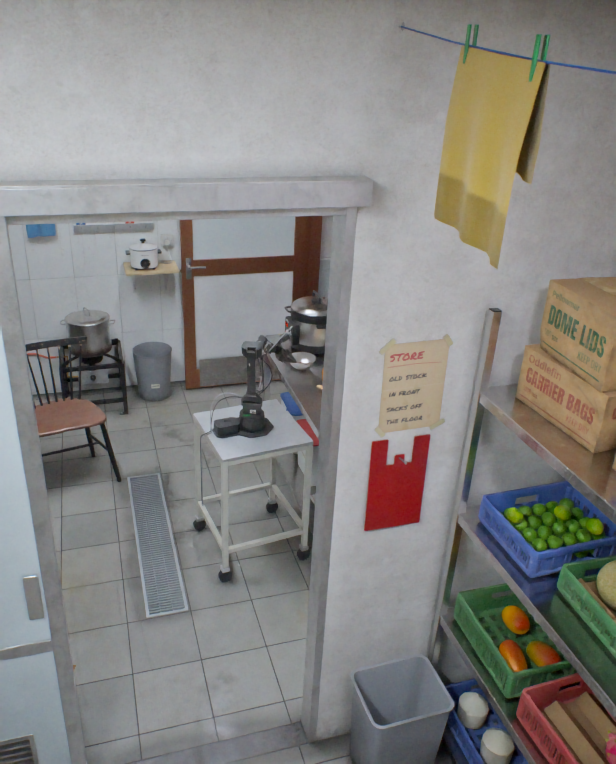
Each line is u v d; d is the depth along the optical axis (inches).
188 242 191.80
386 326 77.56
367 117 66.60
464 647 93.56
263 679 116.92
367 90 65.47
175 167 63.52
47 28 55.95
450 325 80.01
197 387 212.40
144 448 180.89
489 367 81.41
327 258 213.24
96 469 171.38
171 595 133.73
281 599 133.82
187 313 200.86
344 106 65.51
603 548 81.58
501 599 99.14
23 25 55.40
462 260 76.64
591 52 70.28
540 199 76.10
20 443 69.04
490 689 87.57
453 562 94.55
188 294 198.42
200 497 147.80
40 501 72.55
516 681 85.12
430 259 75.42
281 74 62.63
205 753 104.45
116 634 124.54
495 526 85.84
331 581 92.68
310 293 211.39
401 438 85.30
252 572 140.31
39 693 84.30
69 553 143.43
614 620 72.21
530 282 80.59
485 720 101.63
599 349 68.46
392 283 75.37
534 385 78.22
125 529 151.04
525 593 77.77
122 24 57.33
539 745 79.73
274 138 64.94
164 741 105.99
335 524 88.40
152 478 169.17
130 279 198.41
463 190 51.41
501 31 66.68
